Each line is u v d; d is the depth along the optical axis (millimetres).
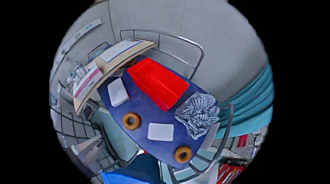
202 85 684
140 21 478
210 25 229
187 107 362
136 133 327
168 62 770
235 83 374
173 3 200
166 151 289
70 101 589
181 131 345
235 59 266
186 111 340
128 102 407
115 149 784
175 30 424
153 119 371
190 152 259
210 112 325
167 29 451
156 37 583
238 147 187
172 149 295
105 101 396
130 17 455
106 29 660
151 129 337
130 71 368
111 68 300
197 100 343
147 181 140
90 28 330
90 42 564
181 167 233
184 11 237
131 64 548
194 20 268
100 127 833
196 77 669
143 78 488
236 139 234
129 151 815
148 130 341
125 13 401
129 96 427
